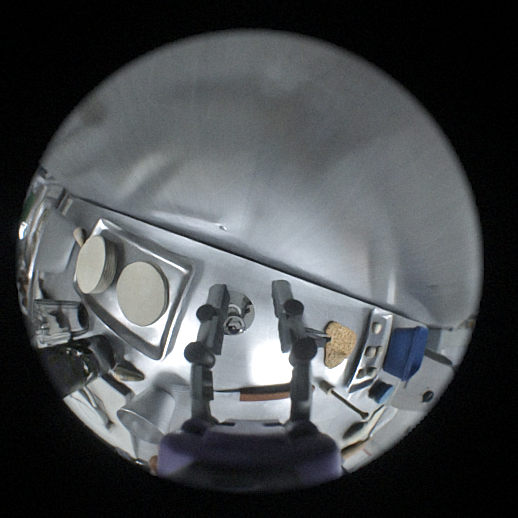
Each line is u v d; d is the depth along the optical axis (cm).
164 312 14.0
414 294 9.5
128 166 6.1
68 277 10.4
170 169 6.4
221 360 14.1
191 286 15.8
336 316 18.2
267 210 8.4
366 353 16.3
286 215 8.2
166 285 14.7
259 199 7.6
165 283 14.6
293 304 7.2
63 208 20.6
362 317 19.2
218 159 5.4
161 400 8.8
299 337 5.6
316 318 17.6
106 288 12.3
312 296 18.3
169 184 8.0
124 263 14.2
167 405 8.7
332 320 17.9
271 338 15.9
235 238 14.5
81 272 9.5
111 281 12.8
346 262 10.8
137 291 13.3
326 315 18.0
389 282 10.3
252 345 15.3
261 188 6.7
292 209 7.4
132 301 12.8
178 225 15.9
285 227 9.5
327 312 18.1
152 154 5.1
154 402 7.7
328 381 15.2
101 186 9.1
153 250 15.1
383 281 10.8
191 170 6.4
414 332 12.7
